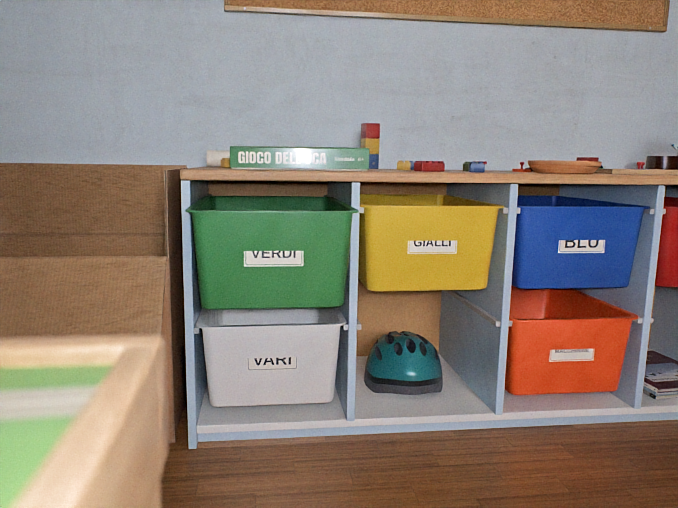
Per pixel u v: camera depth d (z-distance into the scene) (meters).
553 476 1.133
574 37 1.621
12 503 0.198
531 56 1.615
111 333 1.093
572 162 1.233
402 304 1.666
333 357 1.237
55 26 1.448
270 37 1.518
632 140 1.695
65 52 1.461
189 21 1.486
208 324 1.306
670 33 1.655
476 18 1.562
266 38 1.517
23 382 0.304
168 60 1.495
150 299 1.132
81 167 1.480
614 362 1.327
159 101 1.509
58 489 0.186
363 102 1.577
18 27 1.437
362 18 1.539
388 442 1.260
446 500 1.047
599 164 1.257
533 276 1.268
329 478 1.114
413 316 1.677
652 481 1.121
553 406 1.347
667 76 1.676
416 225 1.207
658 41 1.654
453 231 1.220
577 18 1.601
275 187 1.563
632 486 1.102
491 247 1.244
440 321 1.685
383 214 1.192
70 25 1.452
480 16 1.566
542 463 1.182
